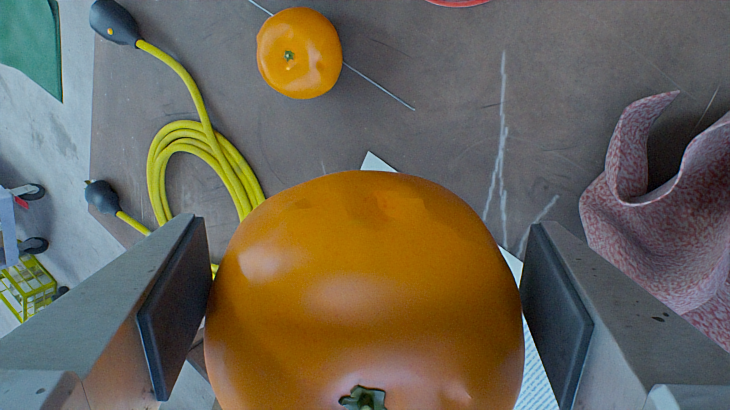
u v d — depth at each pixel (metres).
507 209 0.385
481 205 0.396
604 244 0.319
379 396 0.095
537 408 0.427
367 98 0.423
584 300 0.089
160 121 0.593
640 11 0.297
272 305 0.094
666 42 0.295
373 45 0.404
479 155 0.384
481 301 0.096
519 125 0.359
